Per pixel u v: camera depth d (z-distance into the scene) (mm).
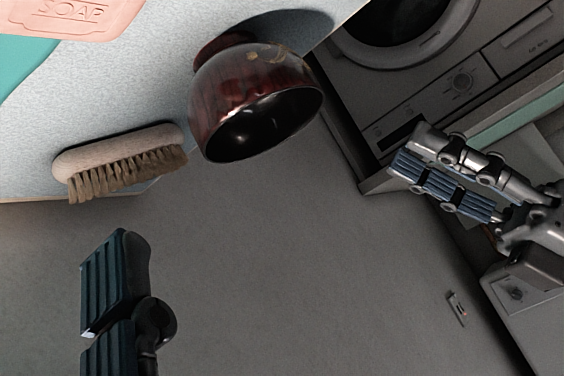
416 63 1327
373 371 883
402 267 1268
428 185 420
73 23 269
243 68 359
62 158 432
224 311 671
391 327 1033
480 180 364
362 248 1139
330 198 1154
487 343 1461
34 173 455
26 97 353
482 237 1769
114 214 614
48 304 485
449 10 1226
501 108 1140
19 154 415
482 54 1305
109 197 623
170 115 477
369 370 874
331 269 969
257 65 360
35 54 314
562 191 361
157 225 662
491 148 1646
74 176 441
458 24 1229
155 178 603
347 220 1161
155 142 465
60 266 517
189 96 385
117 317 144
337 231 1086
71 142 436
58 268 514
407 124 1331
